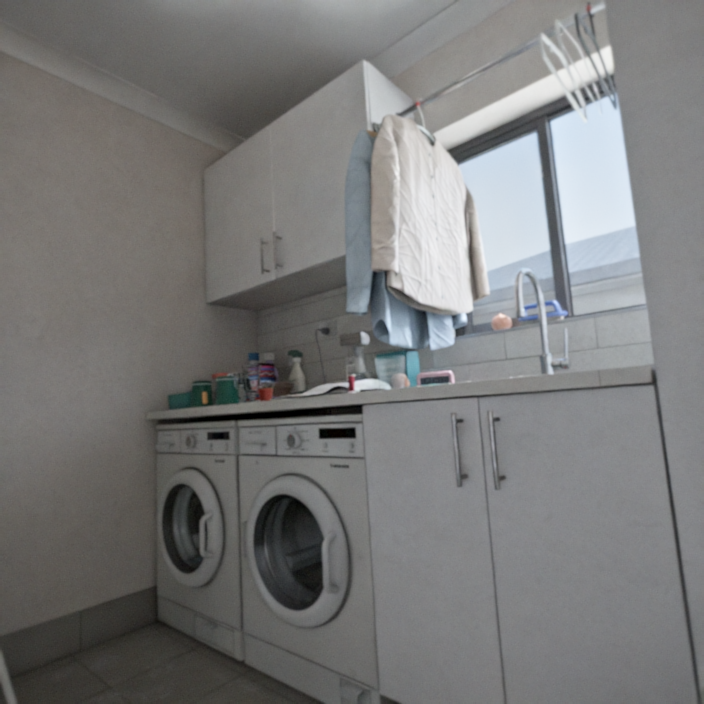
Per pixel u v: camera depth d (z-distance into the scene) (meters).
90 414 1.935
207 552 1.680
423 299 1.462
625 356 1.440
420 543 1.156
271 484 1.500
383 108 1.848
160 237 2.274
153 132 2.316
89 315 1.981
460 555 1.085
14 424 1.734
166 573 1.981
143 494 2.058
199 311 2.386
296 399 1.452
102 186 2.091
